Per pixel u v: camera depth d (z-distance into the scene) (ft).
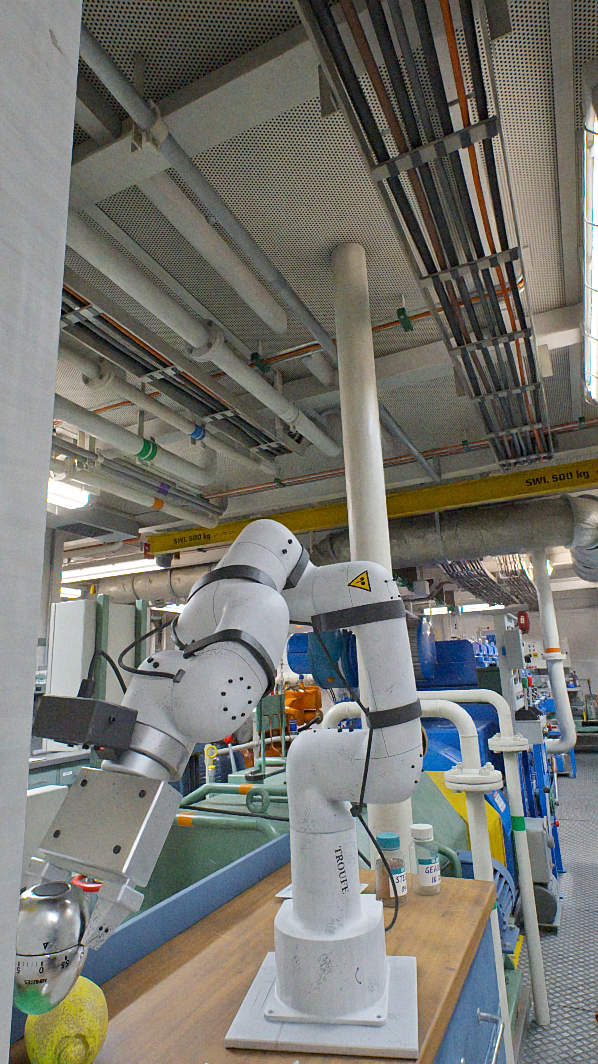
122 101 3.042
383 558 4.247
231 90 3.248
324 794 2.244
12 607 0.492
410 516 13.586
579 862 12.172
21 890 9.378
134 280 4.297
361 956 2.062
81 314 4.609
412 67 2.874
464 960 2.482
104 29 3.236
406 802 3.853
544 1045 6.336
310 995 2.017
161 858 5.873
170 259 5.014
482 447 9.573
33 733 1.515
